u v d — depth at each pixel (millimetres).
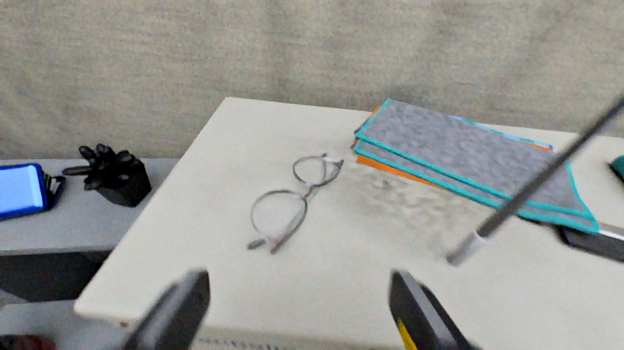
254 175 269
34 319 480
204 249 203
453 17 333
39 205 357
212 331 189
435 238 227
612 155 348
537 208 246
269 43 376
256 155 293
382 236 225
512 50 356
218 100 453
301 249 209
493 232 168
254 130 330
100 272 185
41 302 502
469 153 302
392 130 327
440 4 324
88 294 173
